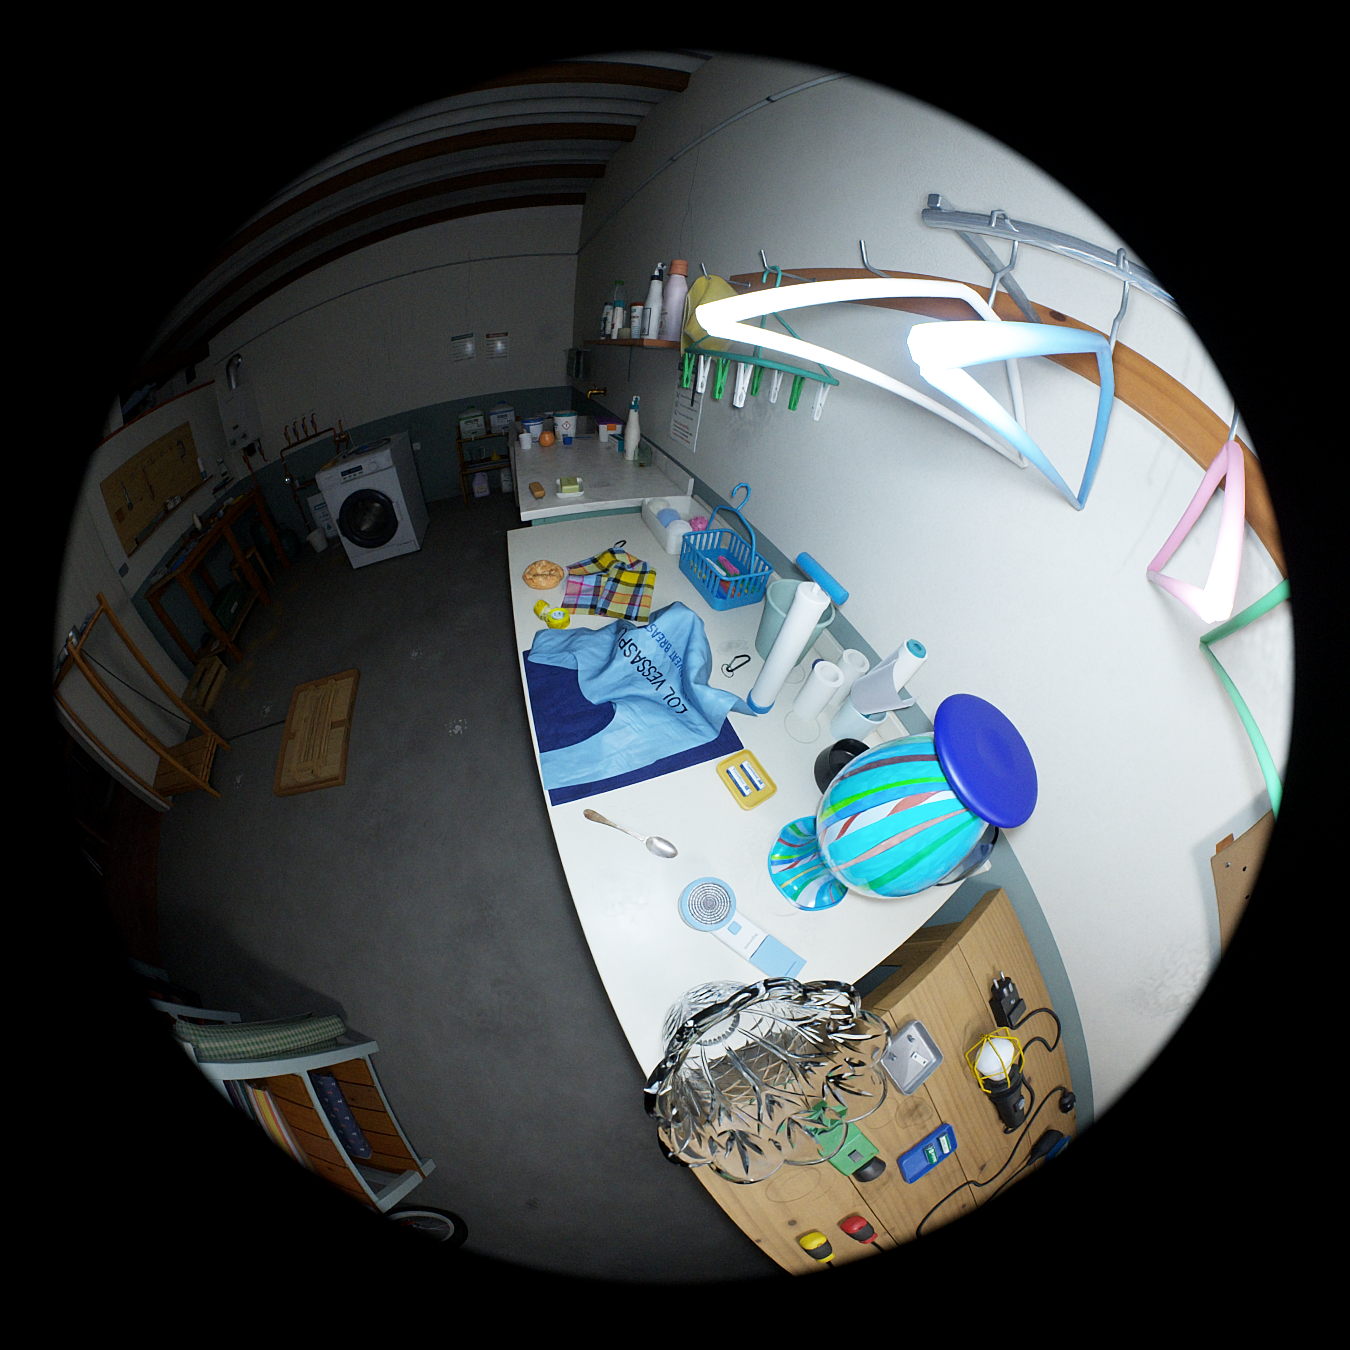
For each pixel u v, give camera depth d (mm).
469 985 763
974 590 381
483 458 2705
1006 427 59
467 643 1699
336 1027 401
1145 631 157
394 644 1629
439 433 2342
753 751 545
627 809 464
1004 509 304
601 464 1213
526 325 1939
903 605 506
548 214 1156
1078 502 163
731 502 897
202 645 1100
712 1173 115
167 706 706
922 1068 186
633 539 910
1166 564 115
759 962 325
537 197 957
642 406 1265
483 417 2304
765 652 658
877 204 174
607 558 793
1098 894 188
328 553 2155
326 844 919
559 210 1152
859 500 529
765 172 253
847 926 374
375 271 926
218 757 911
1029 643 316
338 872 869
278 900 677
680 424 1014
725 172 317
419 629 1721
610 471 1166
